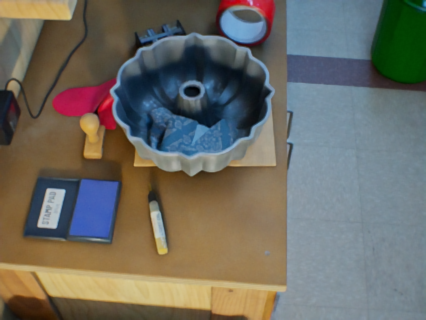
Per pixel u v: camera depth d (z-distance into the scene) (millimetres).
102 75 1100
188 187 960
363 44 2434
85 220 908
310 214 1975
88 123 943
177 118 950
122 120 957
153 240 905
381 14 2201
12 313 1112
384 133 2169
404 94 2278
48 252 893
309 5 2571
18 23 1052
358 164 2090
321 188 2033
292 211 1982
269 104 923
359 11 2551
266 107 927
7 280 969
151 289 970
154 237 908
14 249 895
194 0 1220
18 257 888
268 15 1072
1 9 464
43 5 458
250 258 888
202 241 904
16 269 901
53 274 954
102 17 1192
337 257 1884
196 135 967
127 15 1195
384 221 1958
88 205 924
